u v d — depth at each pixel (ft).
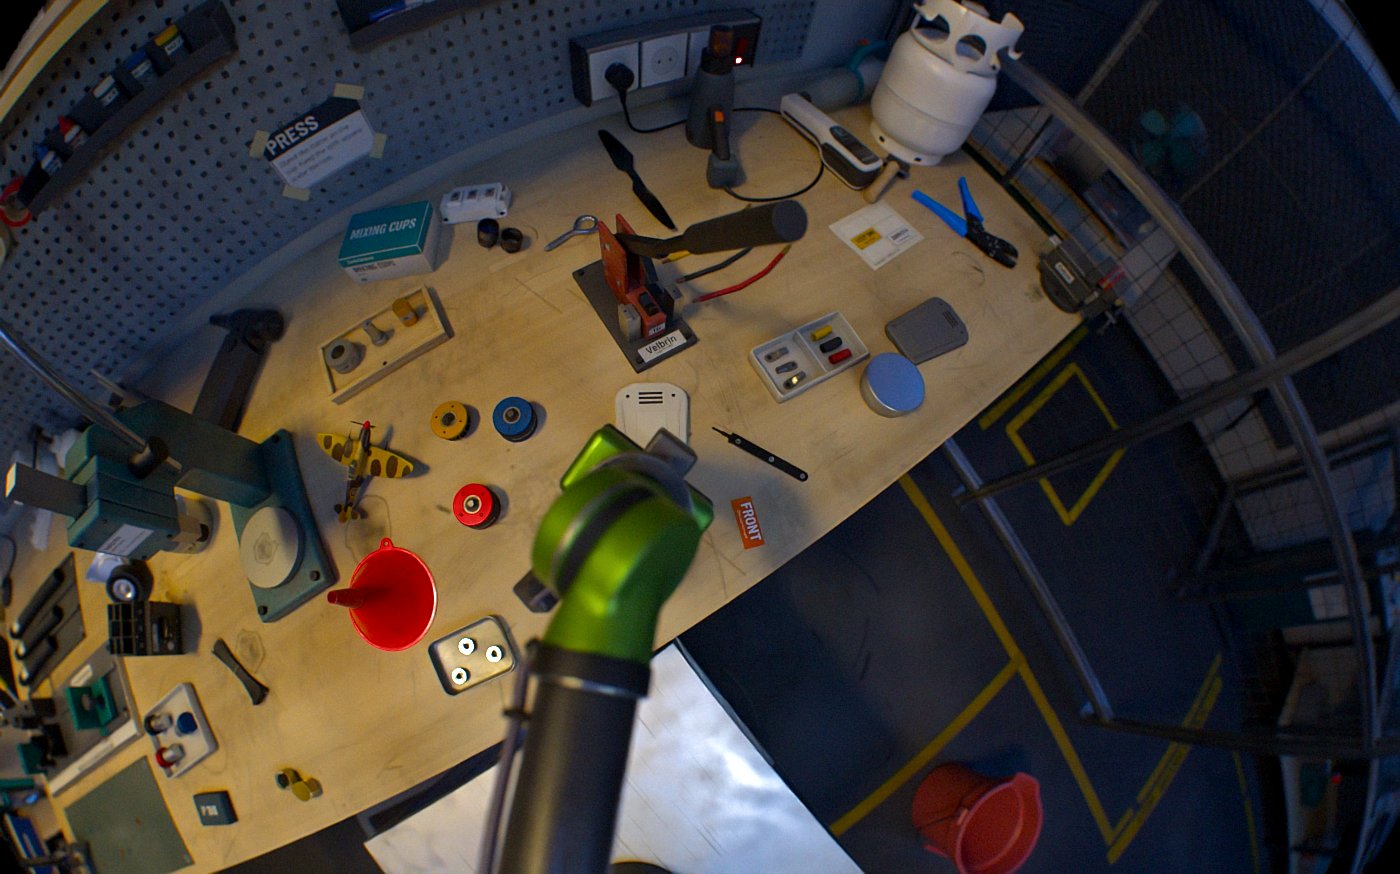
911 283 2.114
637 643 0.514
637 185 2.100
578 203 2.083
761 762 1.733
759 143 2.347
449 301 1.857
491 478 1.642
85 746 0.899
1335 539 1.274
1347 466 2.859
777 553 1.652
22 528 1.169
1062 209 3.372
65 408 1.199
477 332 1.820
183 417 1.066
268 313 1.615
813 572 4.571
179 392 1.596
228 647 1.306
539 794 0.402
